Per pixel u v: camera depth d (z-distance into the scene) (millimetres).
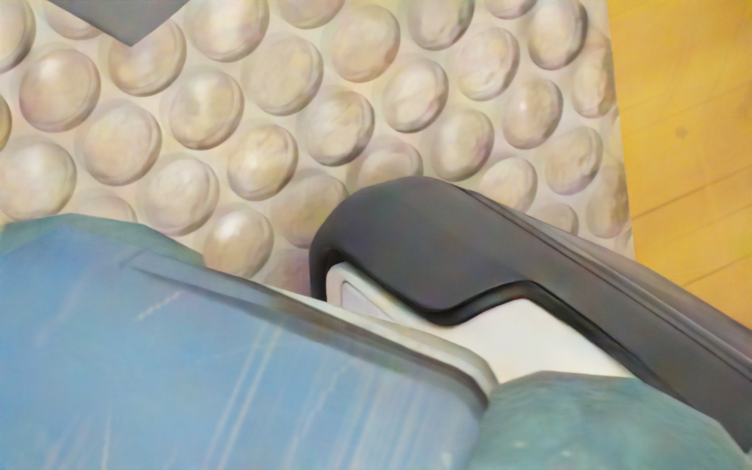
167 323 58
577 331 208
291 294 62
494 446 57
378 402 57
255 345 58
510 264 216
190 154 235
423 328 221
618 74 265
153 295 59
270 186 243
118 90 227
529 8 253
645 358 200
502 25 252
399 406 57
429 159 254
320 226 239
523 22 253
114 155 230
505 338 211
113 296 59
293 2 234
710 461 58
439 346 61
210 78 232
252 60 234
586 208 271
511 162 261
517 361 209
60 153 226
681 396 195
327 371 58
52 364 57
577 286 212
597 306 209
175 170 235
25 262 60
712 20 270
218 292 60
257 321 59
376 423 57
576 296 210
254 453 56
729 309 294
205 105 233
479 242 221
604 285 214
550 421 58
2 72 218
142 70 227
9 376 57
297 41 237
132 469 56
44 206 227
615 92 266
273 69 236
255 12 232
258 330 59
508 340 211
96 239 62
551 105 261
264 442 56
